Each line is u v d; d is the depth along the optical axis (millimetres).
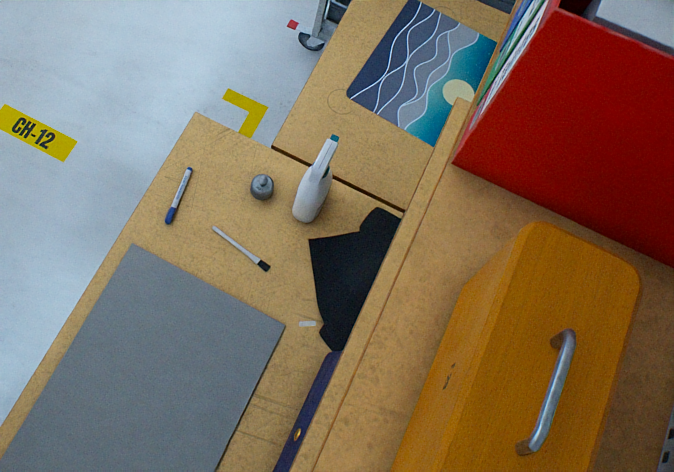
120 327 1712
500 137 883
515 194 958
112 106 2969
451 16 2303
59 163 2859
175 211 1842
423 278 908
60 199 2797
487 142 902
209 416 1637
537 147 865
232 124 2949
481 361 683
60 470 1582
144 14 3159
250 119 2960
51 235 2737
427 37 2265
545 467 646
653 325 891
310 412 1532
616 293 713
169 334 1709
